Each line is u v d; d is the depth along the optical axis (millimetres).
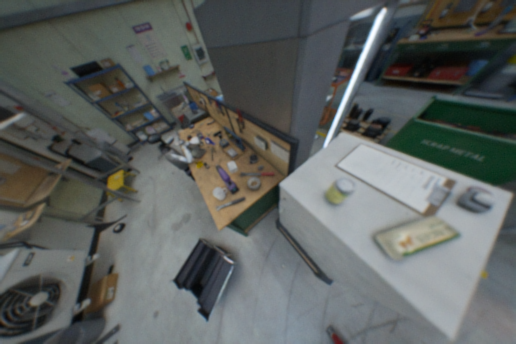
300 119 643
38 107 2377
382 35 645
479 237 341
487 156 1187
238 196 989
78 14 2259
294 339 1025
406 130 1530
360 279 462
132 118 3519
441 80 2429
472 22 2118
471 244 336
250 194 978
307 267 1285
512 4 1874
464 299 285
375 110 2591
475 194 375
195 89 1965
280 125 759
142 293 1441
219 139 1562
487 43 1908
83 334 1163
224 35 699
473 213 374
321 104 681
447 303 287
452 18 2257
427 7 2375
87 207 2167
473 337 875
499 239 1133
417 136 1484
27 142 1938
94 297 1408
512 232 1032
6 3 1899
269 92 669
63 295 1207
